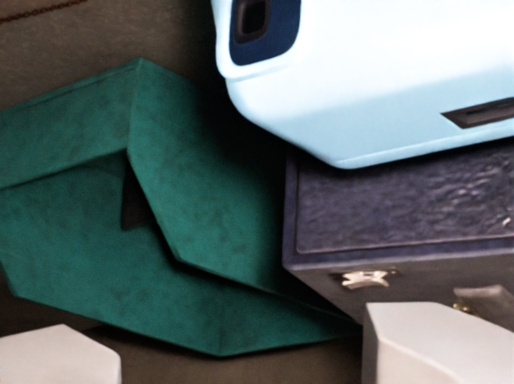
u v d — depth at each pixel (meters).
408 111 0.248
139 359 0.921
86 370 0.182
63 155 0.542
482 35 0.225
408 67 0.235
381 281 0.326
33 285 0.595
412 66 0.234
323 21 0.247
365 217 0.325
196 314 0.668
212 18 0.493
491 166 0.317
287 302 0.653
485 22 0.225
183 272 0.667
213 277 0.682
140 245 0.649
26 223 0.599
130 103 0.522
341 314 0.588
